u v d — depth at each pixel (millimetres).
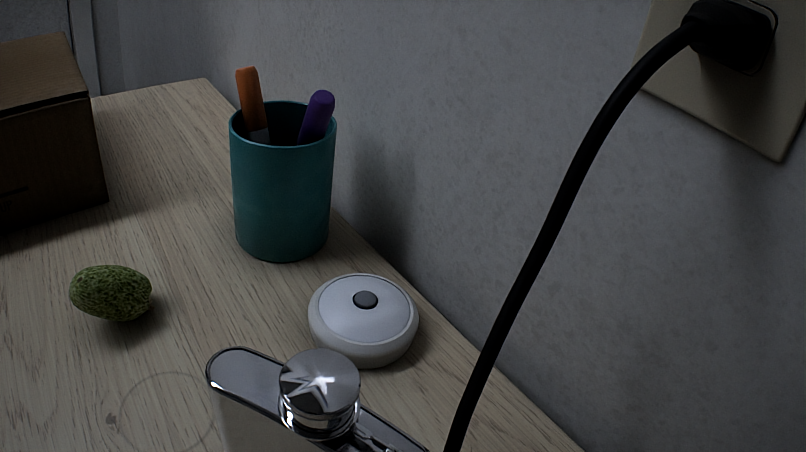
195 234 388
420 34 327
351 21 386
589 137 155
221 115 570
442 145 341
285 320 330
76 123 347
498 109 292
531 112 273
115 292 278
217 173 466
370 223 445
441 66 320
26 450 213
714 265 207
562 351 300
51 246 346
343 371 154
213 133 530
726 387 213
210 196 433
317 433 148
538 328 313
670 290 230
